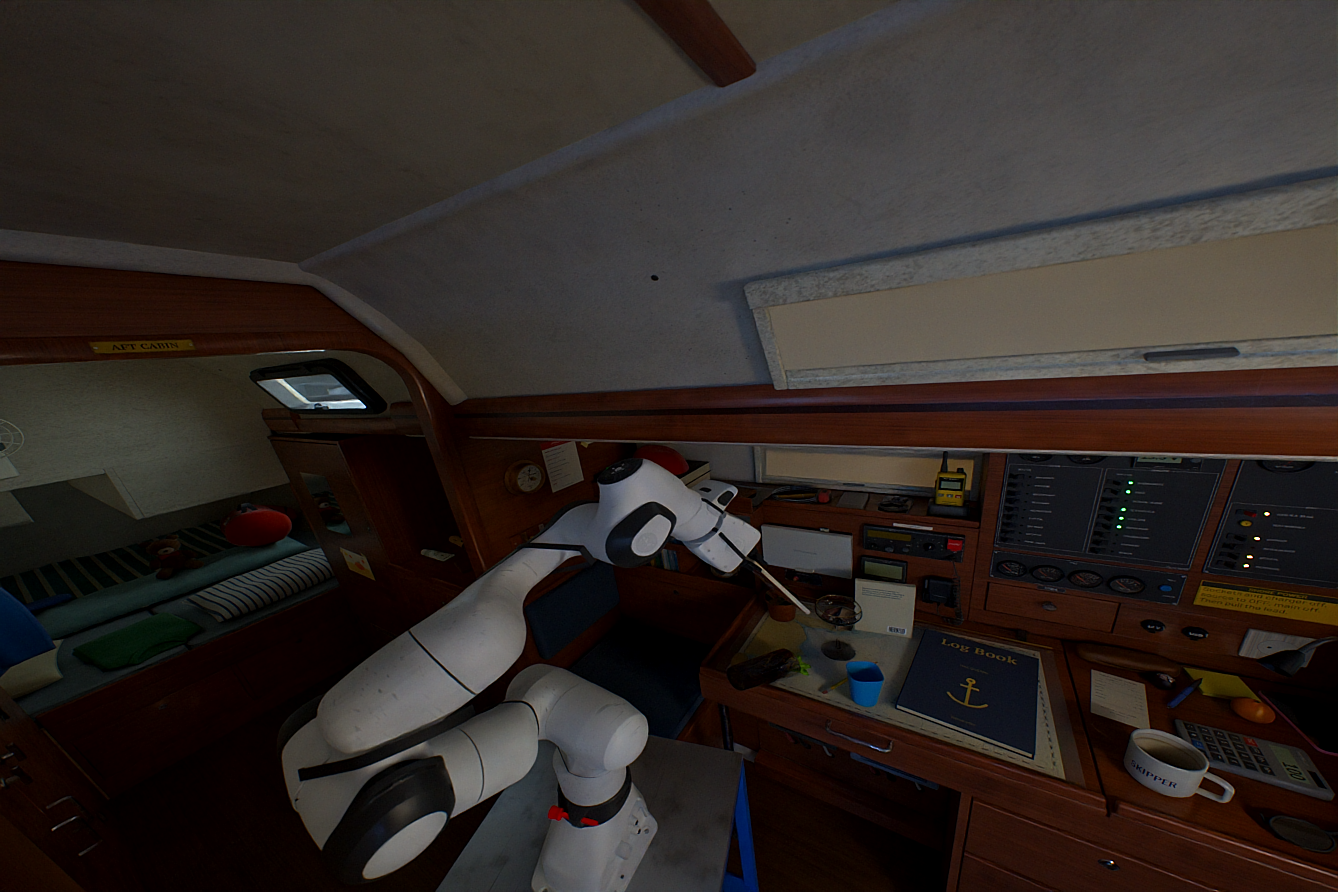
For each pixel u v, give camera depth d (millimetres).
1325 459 442
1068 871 788
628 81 369
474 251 679
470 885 727
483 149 462
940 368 559
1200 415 458
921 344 551
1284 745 768
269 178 491
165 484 1658
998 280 466
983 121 365
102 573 2538
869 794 1359
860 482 1381
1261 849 622
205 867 1383
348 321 934
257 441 1866
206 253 725
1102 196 391
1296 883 615
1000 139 374
